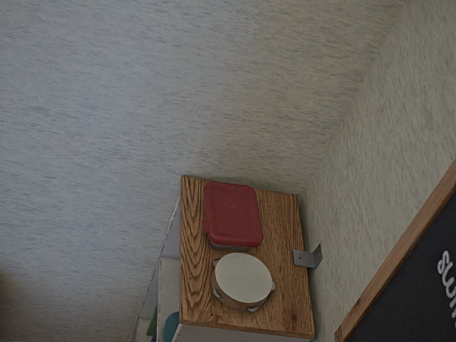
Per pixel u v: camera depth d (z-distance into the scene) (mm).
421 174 1271
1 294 2063
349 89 1598
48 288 2053
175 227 1835
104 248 1941
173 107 1612
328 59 1539
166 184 1781
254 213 1656
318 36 1497
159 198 1815
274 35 1491
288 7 1446
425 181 1253
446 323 1095
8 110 1597
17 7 1419
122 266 1999
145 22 1455
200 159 1727
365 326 1352
